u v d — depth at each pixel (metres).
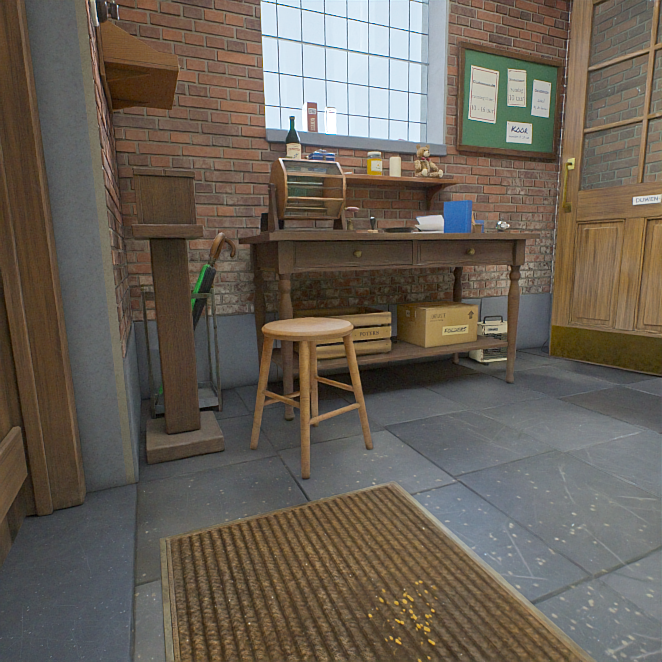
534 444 1.590
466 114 2.627
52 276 1.137
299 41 2.376
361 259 1.874
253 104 2.164
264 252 1.990
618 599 0.880
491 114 2.696
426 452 1.542
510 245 2.181
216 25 2.046
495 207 2.836
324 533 1.095
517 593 0.895
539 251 3.048
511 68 2.702
